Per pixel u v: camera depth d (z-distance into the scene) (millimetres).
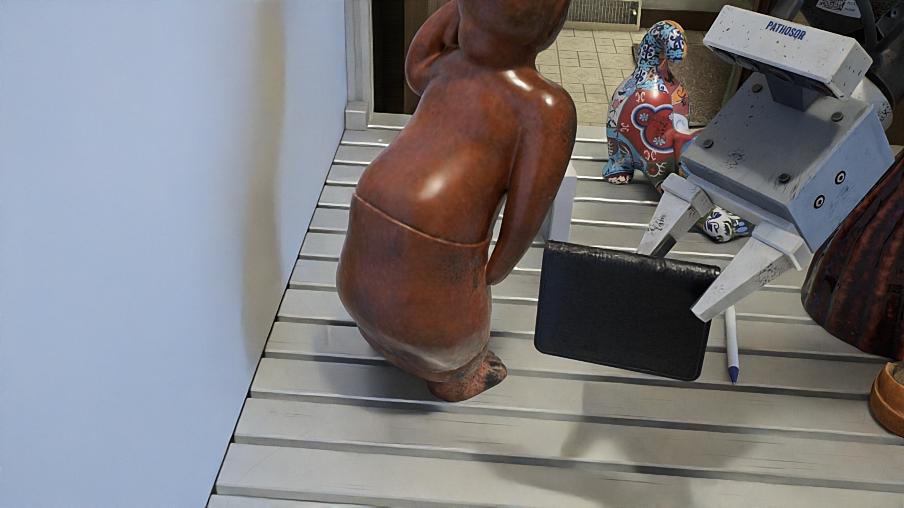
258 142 661
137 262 440
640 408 681
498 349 733
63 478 374
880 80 476
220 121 562
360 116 1047
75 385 380
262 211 687
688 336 504
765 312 790
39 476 353
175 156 484
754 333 764
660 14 3413
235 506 588
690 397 694
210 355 575
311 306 771
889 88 478
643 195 956
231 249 607
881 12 463
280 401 672
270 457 625
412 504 603
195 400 550
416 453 642
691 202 517
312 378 695
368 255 597
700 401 690
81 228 375
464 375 655
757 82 512
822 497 614
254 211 663
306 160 845
